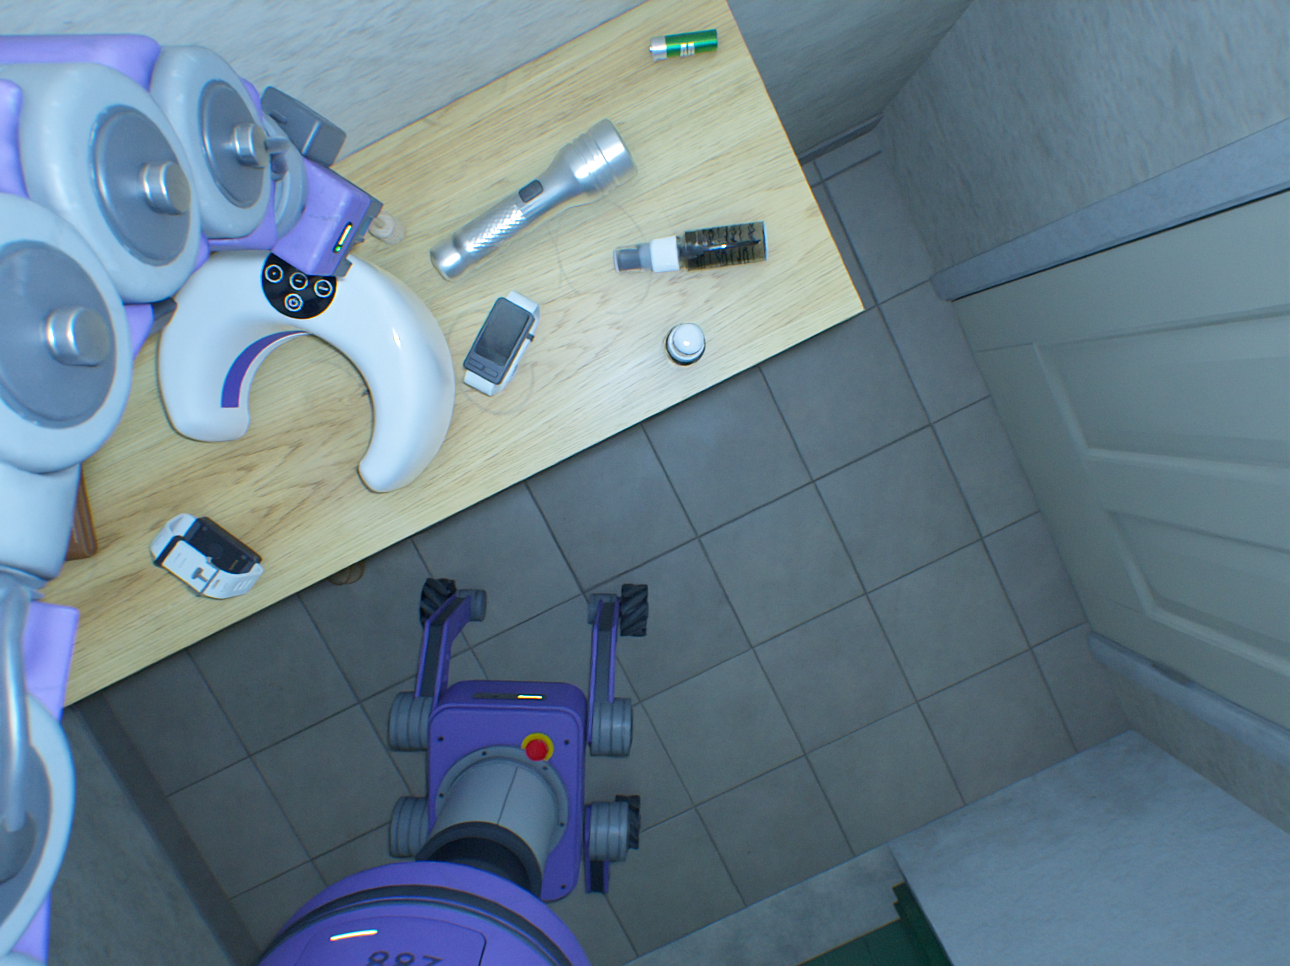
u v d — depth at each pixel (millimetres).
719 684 1571
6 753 181
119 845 1443
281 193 375
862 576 1546
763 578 1544
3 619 189
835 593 1550
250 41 423
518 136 596
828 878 1627
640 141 598
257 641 1545
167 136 265
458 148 596
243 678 1554
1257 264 768
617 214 604
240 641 1545
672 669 1565
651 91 593
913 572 1548
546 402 622
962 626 1563
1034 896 1322
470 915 681
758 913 1635
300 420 621
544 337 616
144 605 638
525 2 513
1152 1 739
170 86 275
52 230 215
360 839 1602
